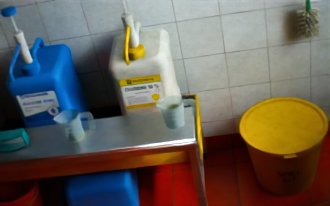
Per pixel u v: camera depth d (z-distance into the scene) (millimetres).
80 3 2195
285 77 2413
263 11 2206
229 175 2526
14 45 2326
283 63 2365
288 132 2221
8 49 2340
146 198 2499
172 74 2172
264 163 2222
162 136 1931
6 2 2194
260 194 2387
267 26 2250
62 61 2123
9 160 1974
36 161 1964
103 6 2203
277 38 2286
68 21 2249
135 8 2207
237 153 2645
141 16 2230
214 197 2425
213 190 2463
